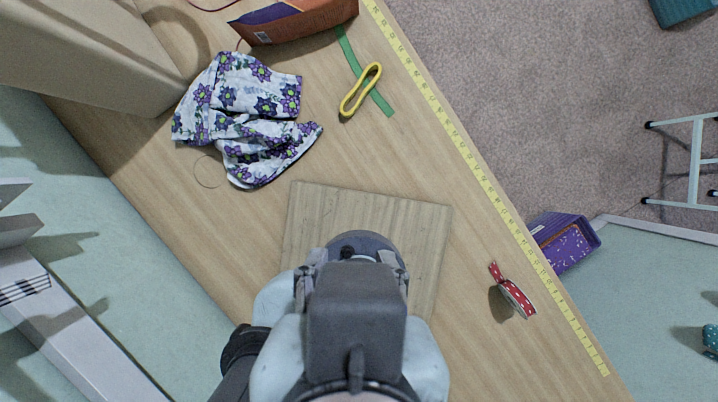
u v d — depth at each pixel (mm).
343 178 436
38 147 370
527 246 454
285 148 416
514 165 1321
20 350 244
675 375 677
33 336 251
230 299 470
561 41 1230
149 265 408
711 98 1269
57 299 276
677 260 925
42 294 268
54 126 411
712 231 1373
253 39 379
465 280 464
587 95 1268
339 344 51
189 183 438
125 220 419
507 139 1301
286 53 406
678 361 696
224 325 462
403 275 134
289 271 278
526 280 464
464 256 457
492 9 1209
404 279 133
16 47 225
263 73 388
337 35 401
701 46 1232
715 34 1224
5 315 248
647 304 863
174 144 428
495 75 1254
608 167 1322
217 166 433
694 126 1097
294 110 408
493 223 448
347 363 52
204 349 403
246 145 375
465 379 495
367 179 436
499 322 477
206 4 395
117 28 320
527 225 1349
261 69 385
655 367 715
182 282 441
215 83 390
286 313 254
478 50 1237
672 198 1346
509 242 453
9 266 260
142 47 348
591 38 1228
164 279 416
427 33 1226
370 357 52
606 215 1321
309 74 411
